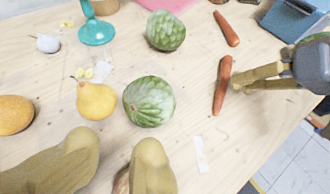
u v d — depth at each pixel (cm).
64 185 6.8
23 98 26.3
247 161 27.2
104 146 27.0
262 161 27.3
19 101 25.0
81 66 35.5
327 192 101.8
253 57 40.6
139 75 35.3
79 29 40.6
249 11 51.7
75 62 36.0
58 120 28.8
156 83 23.7
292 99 34.5
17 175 5.8
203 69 37.4
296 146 116.4
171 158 26.6
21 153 25.6
